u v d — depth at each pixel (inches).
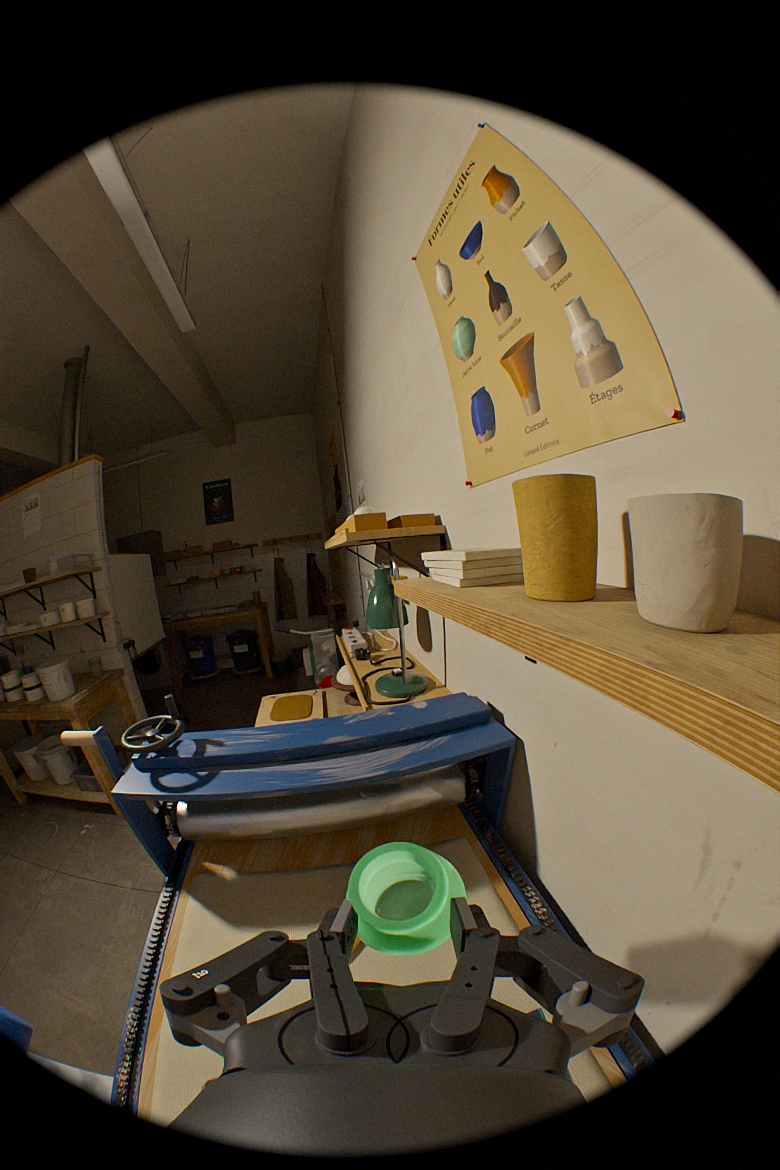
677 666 3.18
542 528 8.10
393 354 26.89
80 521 61.19
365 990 1.98
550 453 11.81
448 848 18.15
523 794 17.35
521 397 12.33
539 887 14.04
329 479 108.03
